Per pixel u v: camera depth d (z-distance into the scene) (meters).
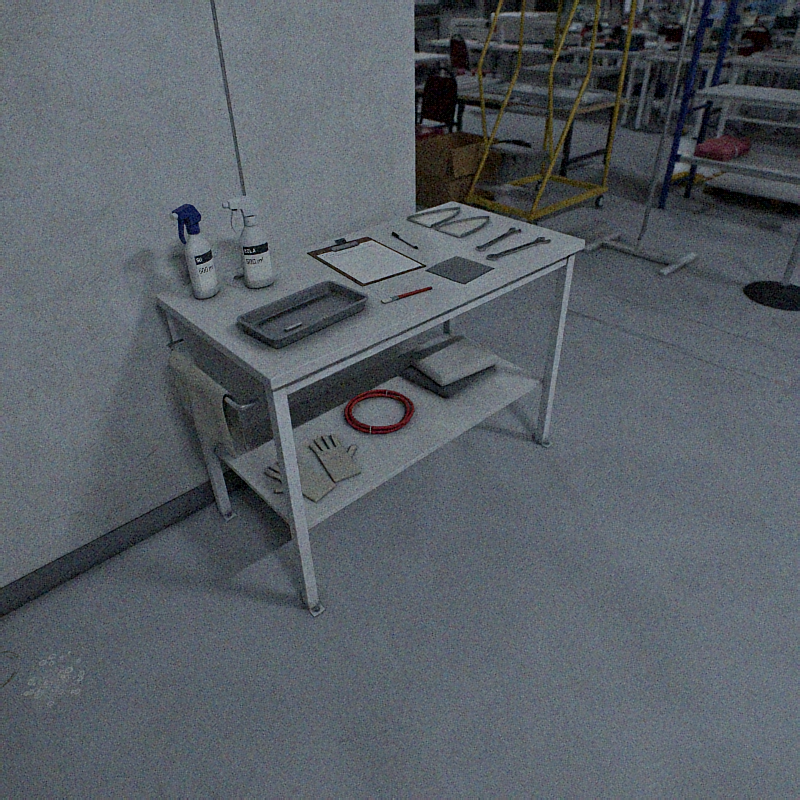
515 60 9.010
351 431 2.049
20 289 1.497
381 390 2.204
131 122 1.511
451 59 8.390
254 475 1.876
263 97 1.714
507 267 1.794
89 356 1.682
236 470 1.899
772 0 14.105
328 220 2.041
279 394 1.379
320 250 1.928
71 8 1.336
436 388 2.205
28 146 1.387
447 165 4.642
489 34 4.143
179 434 1.990
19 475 1.686
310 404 2.184
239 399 2.098
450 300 1.624
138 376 1.806
